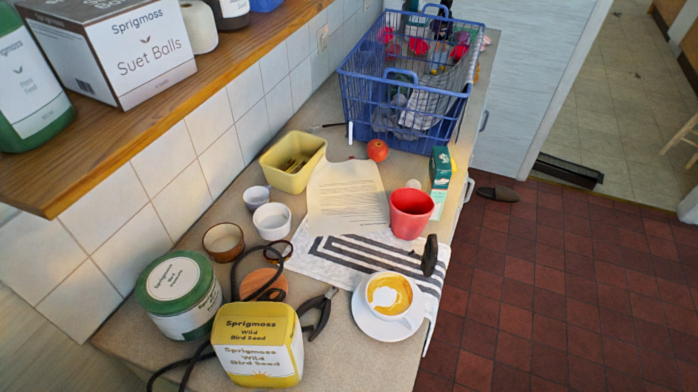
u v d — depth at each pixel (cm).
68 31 41.3
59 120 43.1
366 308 76.9
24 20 44.0
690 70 354.9
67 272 63.2
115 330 72.7
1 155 40.5
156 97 49.9
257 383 64.0
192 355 69.9
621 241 211.0
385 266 85.0
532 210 225.8
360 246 88.7
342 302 78.7
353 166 108.4
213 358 69.6
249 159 108.8
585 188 241.6
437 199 90.1
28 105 39.3
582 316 177.3
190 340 70.9
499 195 226.9
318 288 80.8
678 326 175.4
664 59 387.1
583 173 237.6
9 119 38.1
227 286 80.4
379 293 72.6
